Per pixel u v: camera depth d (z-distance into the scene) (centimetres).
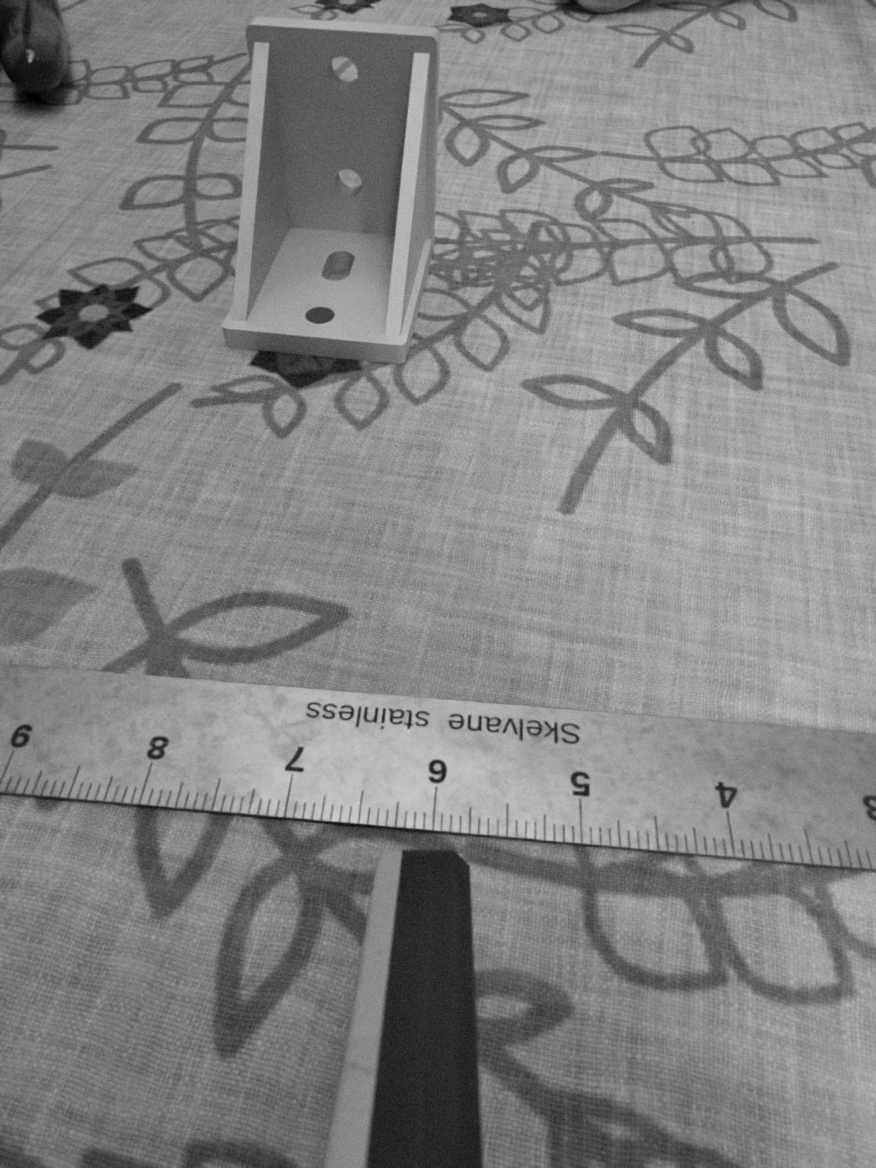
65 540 18.4
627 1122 11.7
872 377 22.2
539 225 27.0
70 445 20.3
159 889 13.7
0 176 28.7
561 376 22.1
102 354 22.6
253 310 22.8
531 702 15.9
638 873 13.9
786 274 25.3
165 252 25.8
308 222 25.4
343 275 25.1
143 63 35.0
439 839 14.2
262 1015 12.5
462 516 18.9
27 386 21.7
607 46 36.6
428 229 25.0
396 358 22.3
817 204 28.0
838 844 14.1
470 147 30.4
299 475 19.7
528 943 13.2
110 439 20.4
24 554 18.1
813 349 23.0
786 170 29.5
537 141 30.8
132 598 17.4
